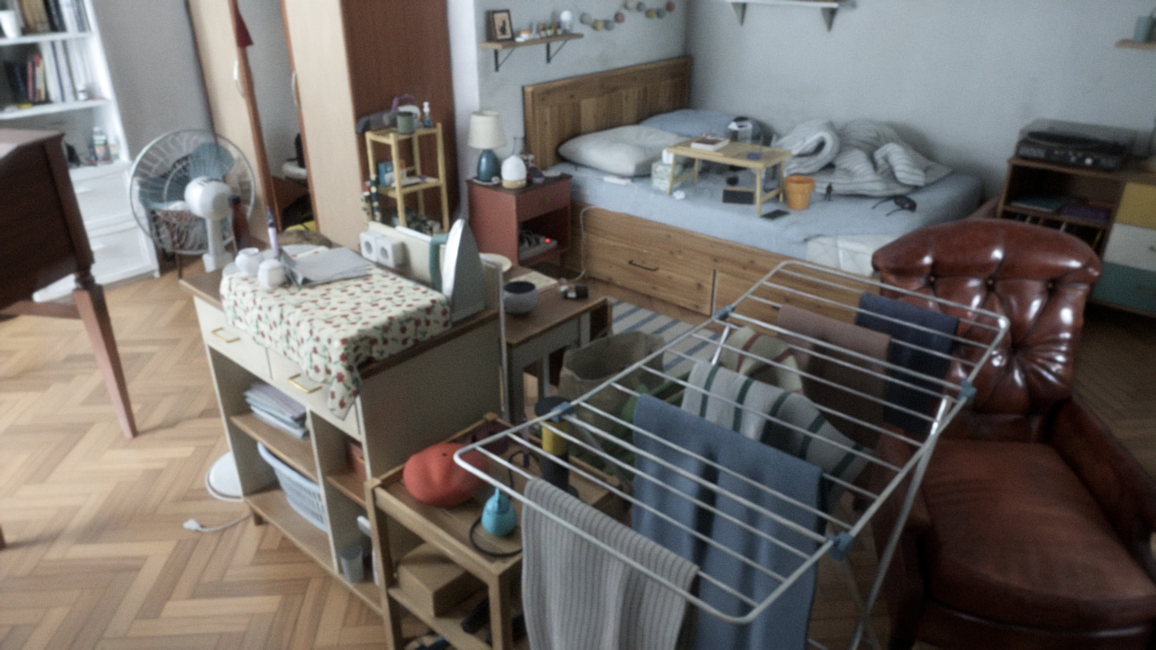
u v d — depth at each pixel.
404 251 2.167
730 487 1.363
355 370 1.669
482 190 3.964
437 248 1.944
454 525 1.681
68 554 2.422
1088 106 3.795
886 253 2.273
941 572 1.788
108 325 2.783
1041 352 2.202
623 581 1.074
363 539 2.216
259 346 2.004
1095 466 2.054
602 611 1.144
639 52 4.802
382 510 1.786
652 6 4.770
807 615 1.342
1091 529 1.826
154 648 2.102
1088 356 3.519
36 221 2.457
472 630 1.758
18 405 3.191
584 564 1.129
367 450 1.805
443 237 1.900
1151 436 2.961
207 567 2.370
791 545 1.312
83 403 3.203
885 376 1.516
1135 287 3.539
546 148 4.359
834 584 2.297
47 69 3.833
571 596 1.177
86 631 2.154
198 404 3.192
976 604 1.768
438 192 4.175
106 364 2.819
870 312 1.696
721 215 3.649
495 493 1.777
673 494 1.466
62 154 2.524
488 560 1.587
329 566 2.211
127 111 4.348
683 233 3.776
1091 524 1.846
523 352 2.183
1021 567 1.753
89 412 3.142
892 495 1.892
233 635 2.140
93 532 2.511
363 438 1.796
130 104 4.349
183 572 2.352
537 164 4.314
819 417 1.419
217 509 2.609
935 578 1.802
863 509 2.580
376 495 1.748
